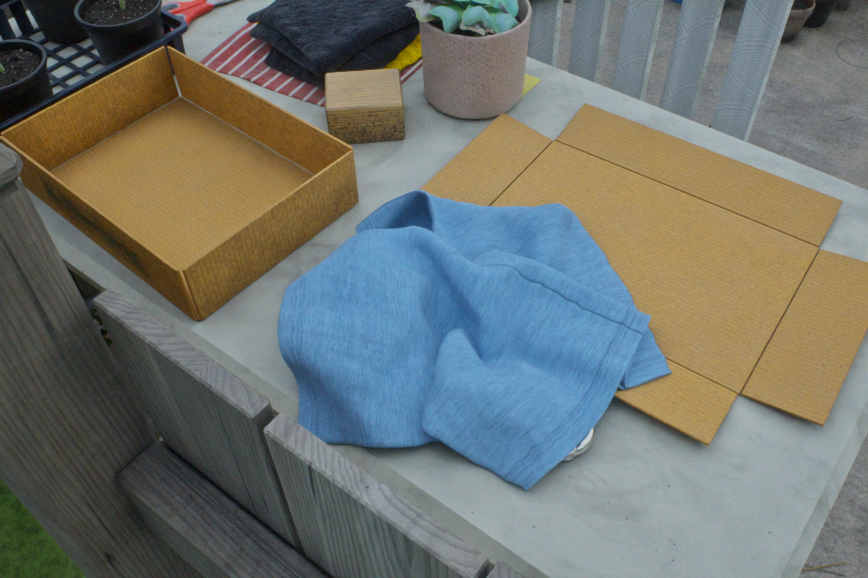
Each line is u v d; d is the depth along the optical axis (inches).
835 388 26.17
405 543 15.11
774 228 31.70
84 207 29.93
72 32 41.26
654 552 23.20
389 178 34.27
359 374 25.26
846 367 26.70
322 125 36.80
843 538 53.71
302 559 20.63
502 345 27.37
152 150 35.67
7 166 15.32
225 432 18.19
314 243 31.78
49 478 20.29
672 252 30.93
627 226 31.92
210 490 21.96
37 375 18.45
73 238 32.24
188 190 33.84
